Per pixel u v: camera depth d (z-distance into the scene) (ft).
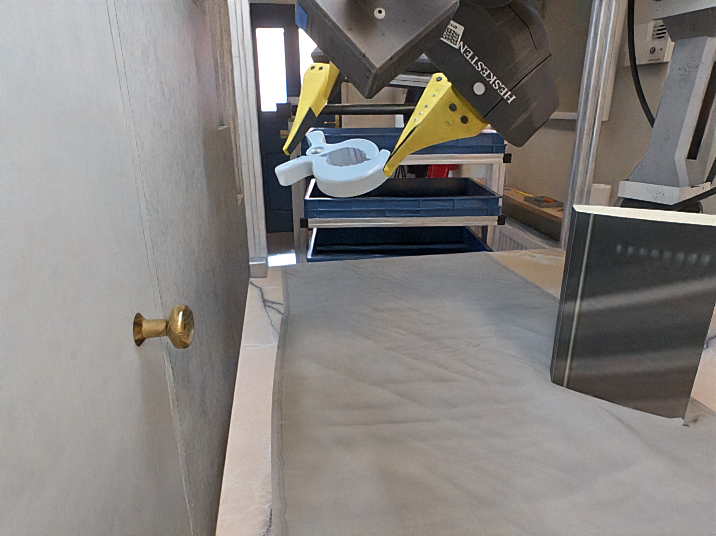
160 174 1.761
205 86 2.846
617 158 4.599
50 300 0.929
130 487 1.296
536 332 1.869
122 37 1.425
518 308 2.088
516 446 1.251
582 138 2.660
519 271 2.554
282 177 1.199
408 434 1.300
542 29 0.700
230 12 2.167
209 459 2.377
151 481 1.474
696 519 1.027
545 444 1.257
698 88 1.778
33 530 0.831
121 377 1.274
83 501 1.021
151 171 1.649
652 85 4.110
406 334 1.864
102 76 1.253
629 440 1.228
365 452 1.235
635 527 1.009
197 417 2.159
